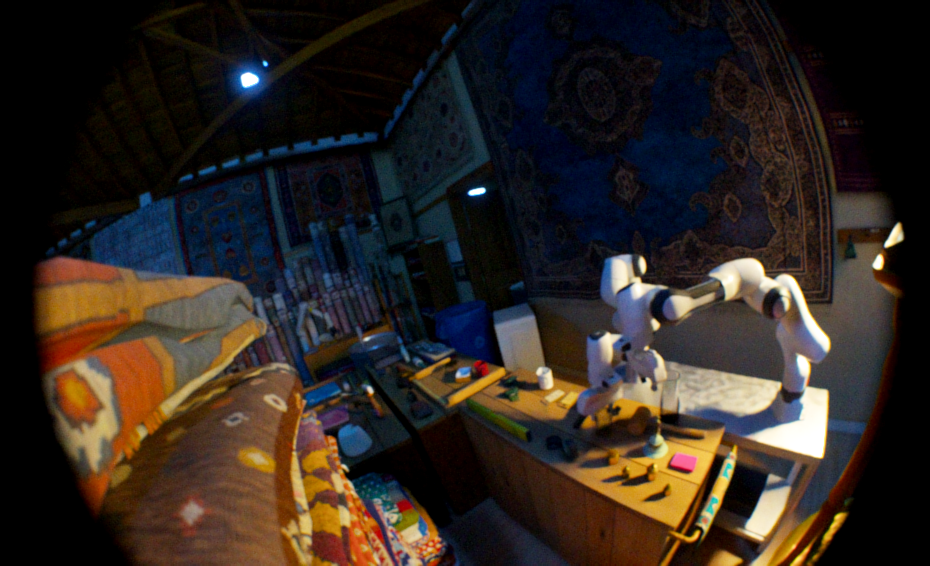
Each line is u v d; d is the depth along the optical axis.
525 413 1.210
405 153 4.284
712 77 0.943
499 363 3.762
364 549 0.270
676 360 1.826
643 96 1.360
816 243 0.760
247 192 3.663
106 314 0.070
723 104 0.971
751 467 0.824
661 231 1.639
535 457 0.929
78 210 1.439
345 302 3.920
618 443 0.840
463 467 1.539
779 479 0.696
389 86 3.653
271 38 2.019
